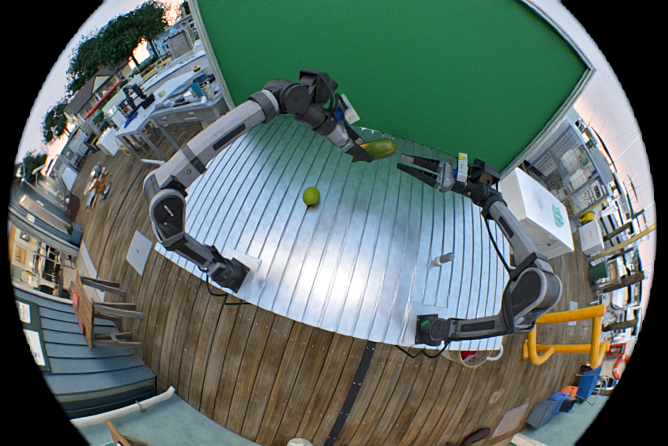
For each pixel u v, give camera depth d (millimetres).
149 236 1403
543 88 211
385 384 1003
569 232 773
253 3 267
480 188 347
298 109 285
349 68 539
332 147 782
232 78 637
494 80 337
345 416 902
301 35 423
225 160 757
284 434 816
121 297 1126
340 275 576
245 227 634
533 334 691
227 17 307
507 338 1029
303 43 458
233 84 674
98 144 1663
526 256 187
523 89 283
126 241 1377
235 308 1204
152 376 837
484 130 554
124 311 863
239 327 1154
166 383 865
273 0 266
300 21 363
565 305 1003
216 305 1205
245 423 830
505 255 586
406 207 662
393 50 417
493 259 583
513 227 233
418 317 502
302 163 734
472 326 273
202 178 724
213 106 840
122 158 2027
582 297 953
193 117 891
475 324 266
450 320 335
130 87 745
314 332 1160
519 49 161
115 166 1971
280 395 969
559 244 804
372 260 595
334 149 762
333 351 1111
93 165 2296
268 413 896
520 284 175
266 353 1093
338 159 741
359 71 542
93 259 1248
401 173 720
